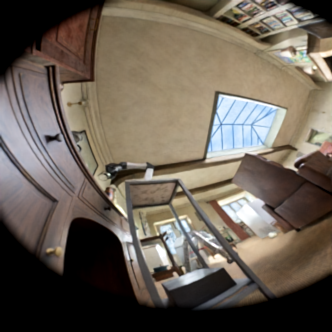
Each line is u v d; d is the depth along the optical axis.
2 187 0.077
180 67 1.716
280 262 0.368
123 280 0.247
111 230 0.448
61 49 0.193
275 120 4.270
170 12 0.833
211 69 1.938
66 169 0.298
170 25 1.111
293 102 3.714
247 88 2.538
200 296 0.139
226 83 2.256
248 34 1.377
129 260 0.392
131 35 1.046
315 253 0.258
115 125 1.887
